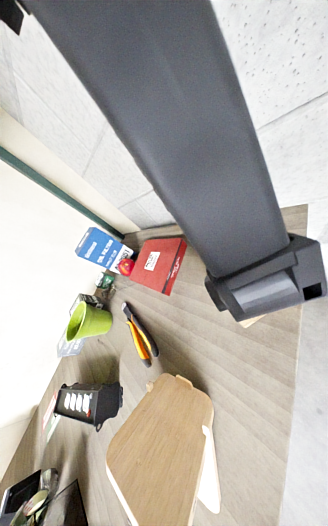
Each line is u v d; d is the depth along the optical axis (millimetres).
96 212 569
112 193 534
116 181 454
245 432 139
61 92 257
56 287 491
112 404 247
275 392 138
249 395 149
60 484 263
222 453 143
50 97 274
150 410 161
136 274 362
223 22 135
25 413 462
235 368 168
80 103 264
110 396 251
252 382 152
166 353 240
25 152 386
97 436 257
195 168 54
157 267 313
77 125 312
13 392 431
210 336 204
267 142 213
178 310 264
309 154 205
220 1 125
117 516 177
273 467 118
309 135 187
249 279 75
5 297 393
